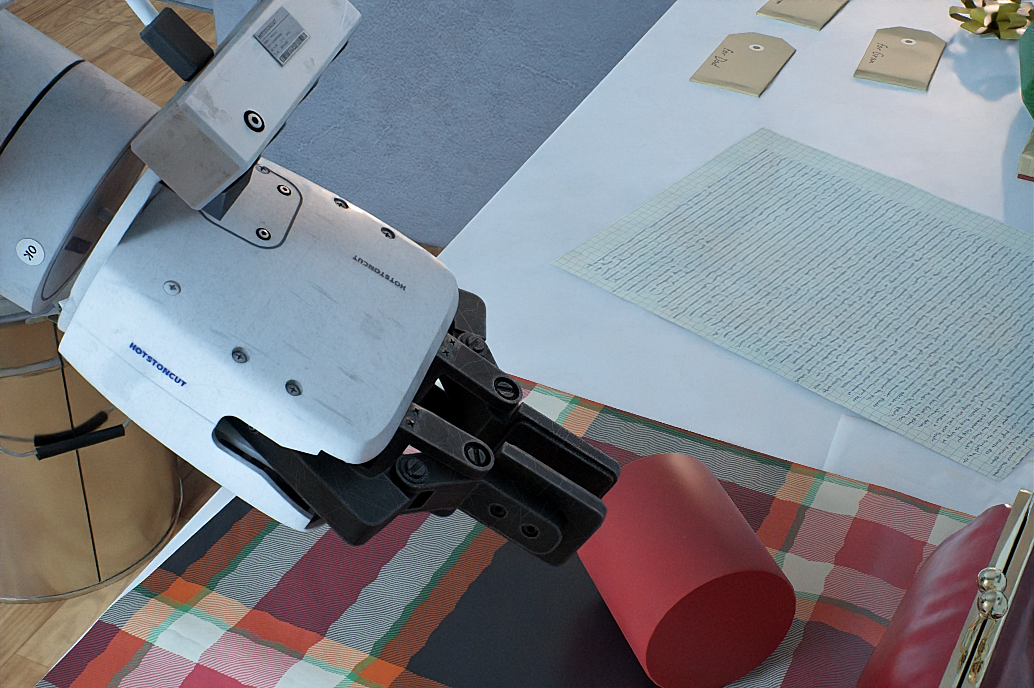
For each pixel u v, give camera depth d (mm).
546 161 1007
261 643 676
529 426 517
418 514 744
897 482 771
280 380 468
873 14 1190
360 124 1679
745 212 962
